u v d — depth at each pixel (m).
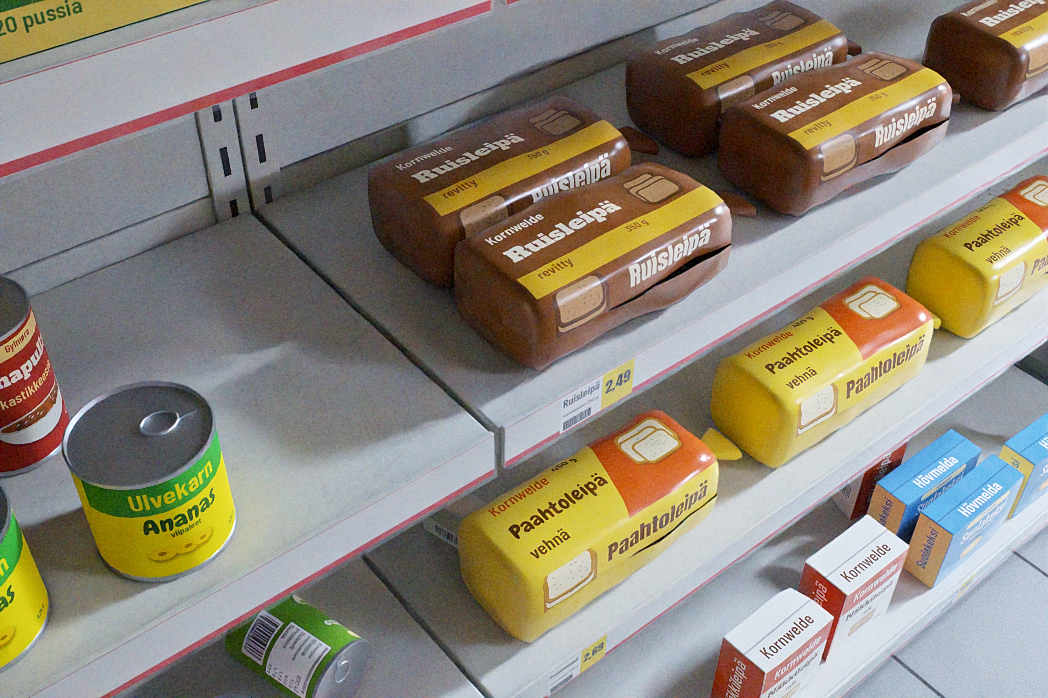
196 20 0.482
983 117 1.109
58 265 0.891
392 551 1.138
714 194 0.876
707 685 1.465
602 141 0.932
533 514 1.037
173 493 0.650
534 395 0.814
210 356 0.839
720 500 1.193
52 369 0.757
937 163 1.047
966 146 1.069
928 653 1.669
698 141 1.020
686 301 0.894
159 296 0.889
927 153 1.059
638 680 1.469
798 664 1.374
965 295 1.343
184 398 0.689
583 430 1.265
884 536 1.469
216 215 0.960
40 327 0.860
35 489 0.743
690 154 1.036
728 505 1.188
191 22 0.481
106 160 0.870
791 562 1.612
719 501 1.192
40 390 0.734
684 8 1.202
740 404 1.200
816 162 0.933
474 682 1.038
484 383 0.822
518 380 0.825
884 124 0.973
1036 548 1.815
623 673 1.476
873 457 1.274
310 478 0.753
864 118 0.967
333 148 1.007
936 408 1.321
